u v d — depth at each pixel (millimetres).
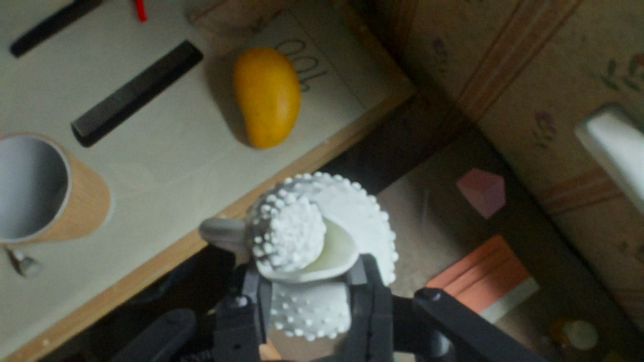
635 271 430
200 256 1305
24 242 404
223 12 564
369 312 145
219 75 550
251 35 553
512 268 491
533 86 397
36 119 545
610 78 315
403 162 922
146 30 564
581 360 476
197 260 1303
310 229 133
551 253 498
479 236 504
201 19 560
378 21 606
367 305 148
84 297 502
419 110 671
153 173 528
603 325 482
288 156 528
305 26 559
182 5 569
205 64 553
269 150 530
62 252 513
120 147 535
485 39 418
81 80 553
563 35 330
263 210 132
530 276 489
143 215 518
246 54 492
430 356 151
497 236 499
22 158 456
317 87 543
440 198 513
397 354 482
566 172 432
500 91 448
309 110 538
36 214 493
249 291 163
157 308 1280
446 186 516
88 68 556
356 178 959
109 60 557
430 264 500
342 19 560
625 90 310
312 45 554
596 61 317
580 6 300
